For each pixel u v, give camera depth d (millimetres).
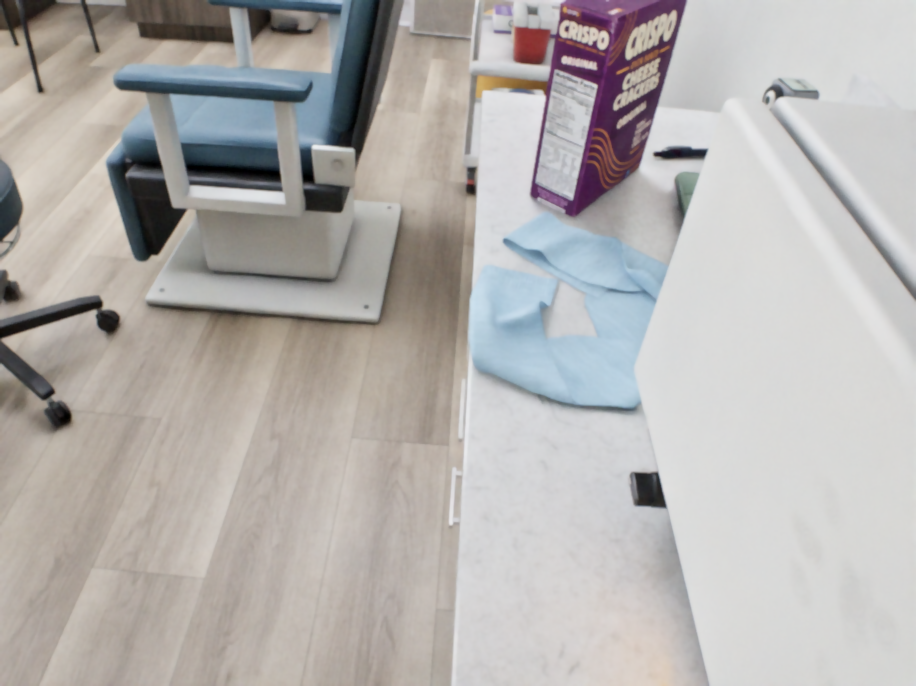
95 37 3137
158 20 3230
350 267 2000
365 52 1437
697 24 1667
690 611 409
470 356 564
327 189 1619
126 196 1717
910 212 249
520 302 616
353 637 1229
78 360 1692
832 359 225
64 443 1501
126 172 1687
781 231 264
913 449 183
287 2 1820
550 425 513
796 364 248
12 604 1222
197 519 1386
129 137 1590
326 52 3338
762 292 278
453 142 2699
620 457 495
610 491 472
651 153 861
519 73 2113
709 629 307
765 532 262
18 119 2637
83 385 1632
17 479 1422
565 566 427
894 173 272
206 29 3325
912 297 213
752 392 281
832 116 311
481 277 637
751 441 279
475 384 540
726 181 319
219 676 1160
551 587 416
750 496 277
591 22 602
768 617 255
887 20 879
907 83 830
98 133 2583
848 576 208
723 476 304
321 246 1851
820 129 299
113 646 1183
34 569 1277
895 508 188
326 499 1444
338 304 1873
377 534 1390
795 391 247
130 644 1188
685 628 401
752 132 299
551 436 505
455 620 398
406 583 1315
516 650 386
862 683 196
